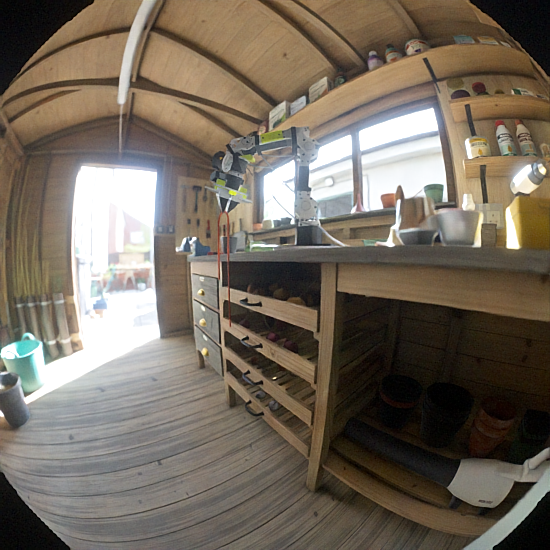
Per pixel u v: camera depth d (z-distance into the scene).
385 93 0.738
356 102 0.852
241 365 0.878
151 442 0.734
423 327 0.832
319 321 0.521
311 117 1.030
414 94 0.641
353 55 0.710
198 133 1.843
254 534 0.385
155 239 1.940
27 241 1.077
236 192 0.727
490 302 0.233
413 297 0.338
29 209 1.039
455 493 0.263
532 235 0.176
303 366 0.563
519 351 0.484
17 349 0.758
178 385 1.252
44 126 0.801
